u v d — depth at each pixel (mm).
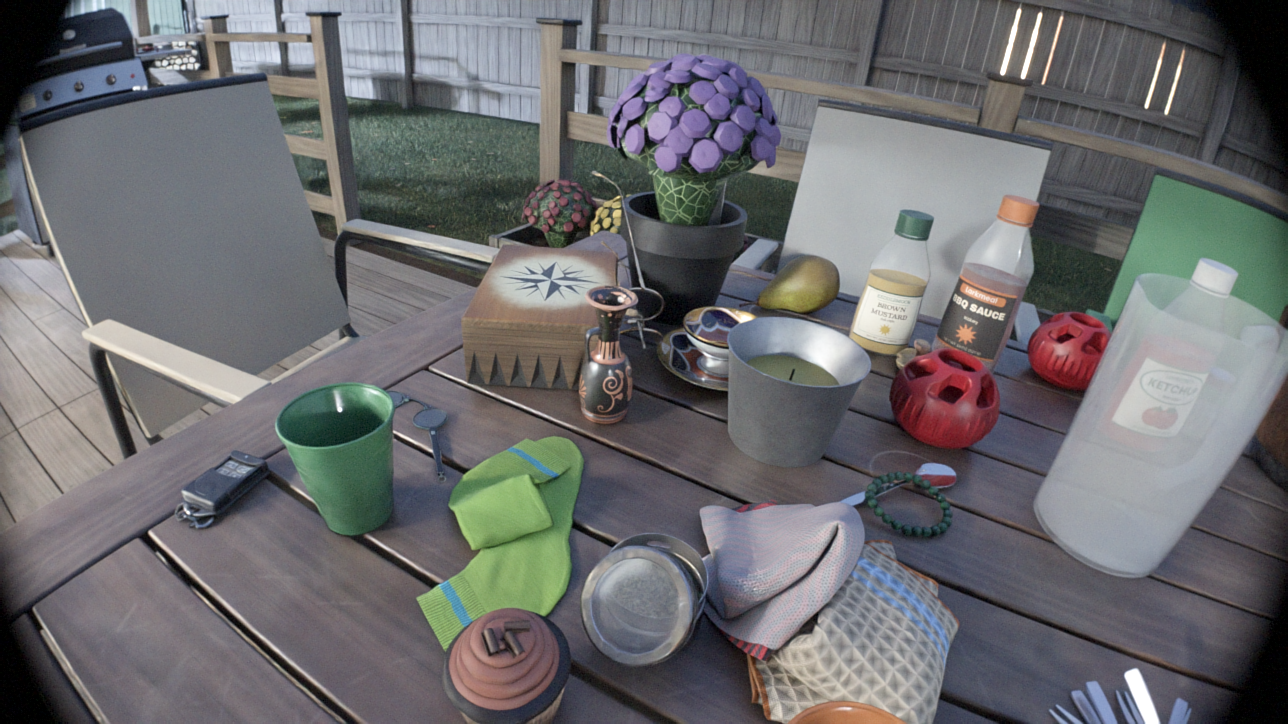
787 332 543
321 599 353
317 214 3242
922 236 623
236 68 8111
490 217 3390
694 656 345
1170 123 3542
